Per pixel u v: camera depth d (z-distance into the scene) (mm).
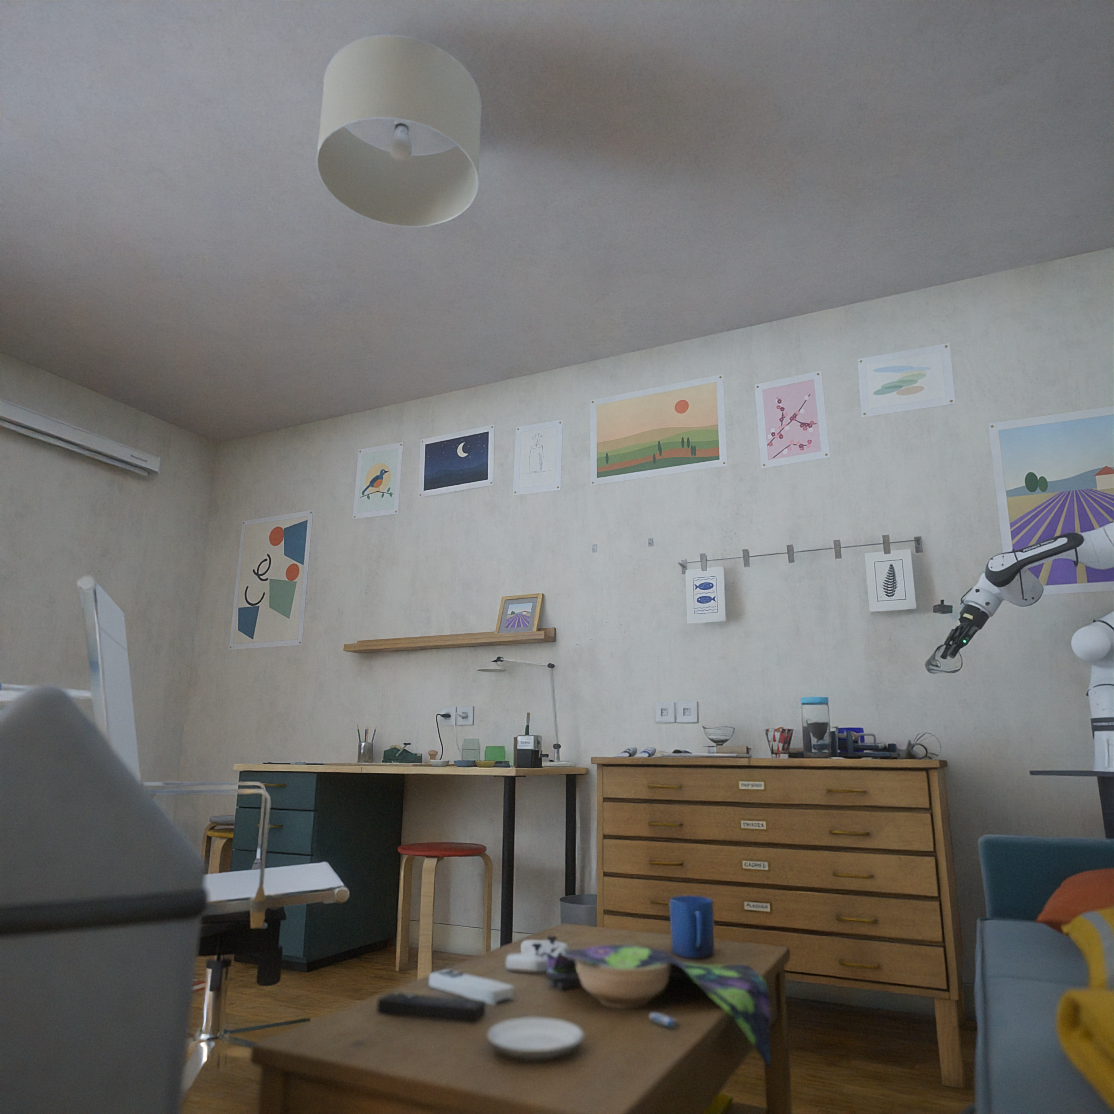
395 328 3430
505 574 3648
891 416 3052
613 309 3270
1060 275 2900
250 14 1982
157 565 4275
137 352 3655
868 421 3086
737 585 3170
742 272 3014
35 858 845
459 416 3962
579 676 3380
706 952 1514
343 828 3244
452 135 1958
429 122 1918
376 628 3900
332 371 3819
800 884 2246
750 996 1294
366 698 3836
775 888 2287
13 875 832
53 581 3772
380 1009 1171
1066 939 1614
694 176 2520
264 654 4182
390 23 2003
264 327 3432
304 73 2152
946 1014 2051
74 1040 834
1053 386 2831
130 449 4070
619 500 3478
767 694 3029
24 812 847
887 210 2667
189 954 910
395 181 2300
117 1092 846
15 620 3603
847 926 2173
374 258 2949
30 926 827
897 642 2871
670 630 3250
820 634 2992
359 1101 976
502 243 2857
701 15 1974
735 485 3263
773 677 3033
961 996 2501
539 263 2970
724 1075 1223
